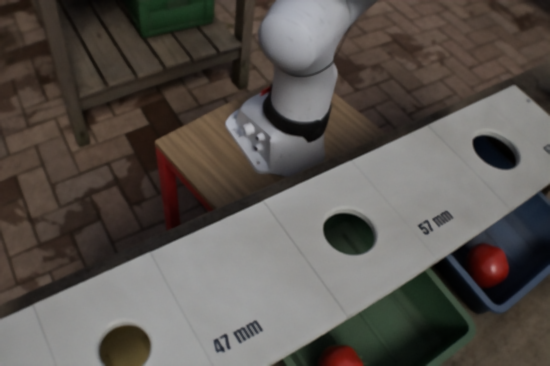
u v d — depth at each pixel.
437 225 0.512
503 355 0.578
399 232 0.503
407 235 0.501
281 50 0.664
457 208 0.529
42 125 1.842
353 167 0.552
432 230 0.507
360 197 0.527
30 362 0.387
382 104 2.076
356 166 0.554
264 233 0.489
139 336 0.559
